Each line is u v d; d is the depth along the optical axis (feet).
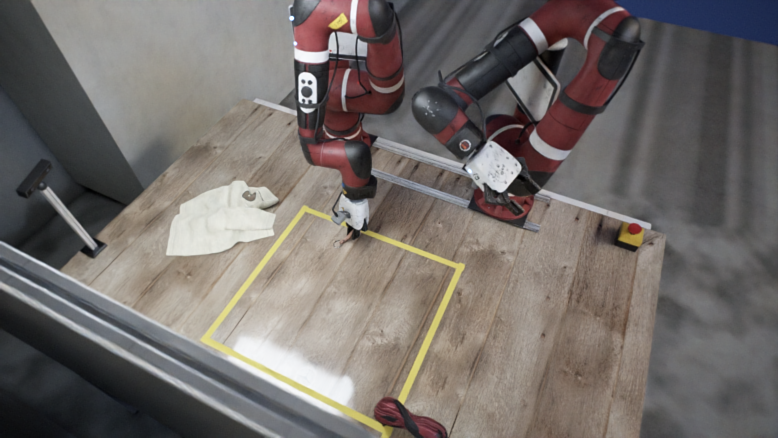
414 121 10.836
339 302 4.721
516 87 4.447
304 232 5.274
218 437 2.298
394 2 14.304
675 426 6.657
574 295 4.745
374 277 4.899
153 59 7.229
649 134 10.484
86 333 1.653
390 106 4.855
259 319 4.612
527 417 4.017
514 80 4.459
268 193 5.610
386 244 5.161
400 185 5.707
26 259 1.852
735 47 12.609
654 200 9.279
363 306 4.690
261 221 5.288
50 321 1.829
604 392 4.142
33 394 7.022
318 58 3.911
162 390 1.835
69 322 1.681
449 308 4.668
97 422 6.764
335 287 4.829
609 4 3.276
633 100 11.241
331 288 4.822
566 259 5.016
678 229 8.828
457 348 4.407
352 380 4.229
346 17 3.614
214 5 7.972
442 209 5.464
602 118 10.840
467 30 13.268
